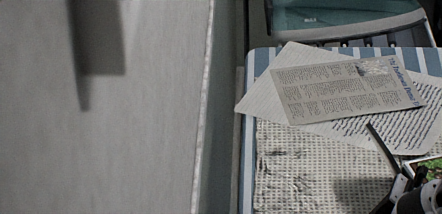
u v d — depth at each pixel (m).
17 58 0.367
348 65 1.584
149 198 0.780
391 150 1.412
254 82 1.555
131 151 0.675
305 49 1.626
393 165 1.255
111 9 0.473
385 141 1.431
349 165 1.392
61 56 0.445
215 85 1.749
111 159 0.589
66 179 0.457
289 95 1.524
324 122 1.470
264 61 1.603
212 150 1.663
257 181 1.370
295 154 1.414
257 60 1.606
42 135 0.408
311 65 1.587
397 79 1.549
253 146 1.433
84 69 0.494
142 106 0.734
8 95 0.354
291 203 1.333
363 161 1.398
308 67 1.583
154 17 0.809
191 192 1.212
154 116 0.812
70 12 0.465
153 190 0.807
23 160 0.377
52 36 0.426
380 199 1.335
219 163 1.908
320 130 1.455
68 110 0.461
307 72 1.571
